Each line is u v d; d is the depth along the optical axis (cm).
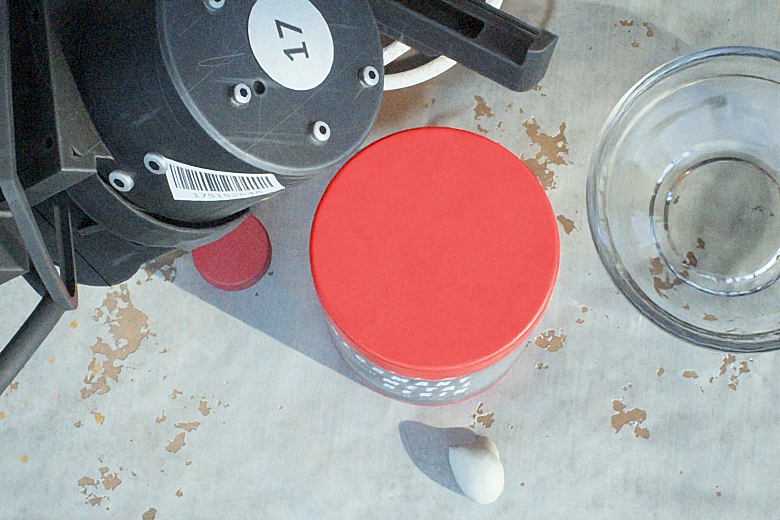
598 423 72.1
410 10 57.1
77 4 47.3
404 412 72.2
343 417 72.2
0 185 46.3
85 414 72.3
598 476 71.8
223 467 71.9
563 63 74.6
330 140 46.7
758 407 72.2
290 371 72.5
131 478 71.9
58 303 49.1
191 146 45.3
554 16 74.9
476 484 70.1
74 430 72.2
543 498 71.7
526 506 71.6
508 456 71.9
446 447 72.0
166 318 72.9
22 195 46.7
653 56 74.6
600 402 72.3
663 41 74.7
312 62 46.8
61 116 46.4
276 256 73.3
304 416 72.2
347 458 72.0
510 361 69.0
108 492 71.8
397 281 63.4
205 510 71.6
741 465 71.8
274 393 72.4
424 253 63.5
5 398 72.4
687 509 71.5
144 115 45.5
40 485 71.8
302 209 73.6
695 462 71.8
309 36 47.0
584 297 73.0
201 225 50.0
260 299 73.0
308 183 73.8
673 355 72.6
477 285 63.3
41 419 72.3
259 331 72.8
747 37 74.7
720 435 72.0
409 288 63.3
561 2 75.0
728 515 71.5
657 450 71.9
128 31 45.4
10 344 48.2
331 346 72.7
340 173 64.0
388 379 67.5
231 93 45.1
